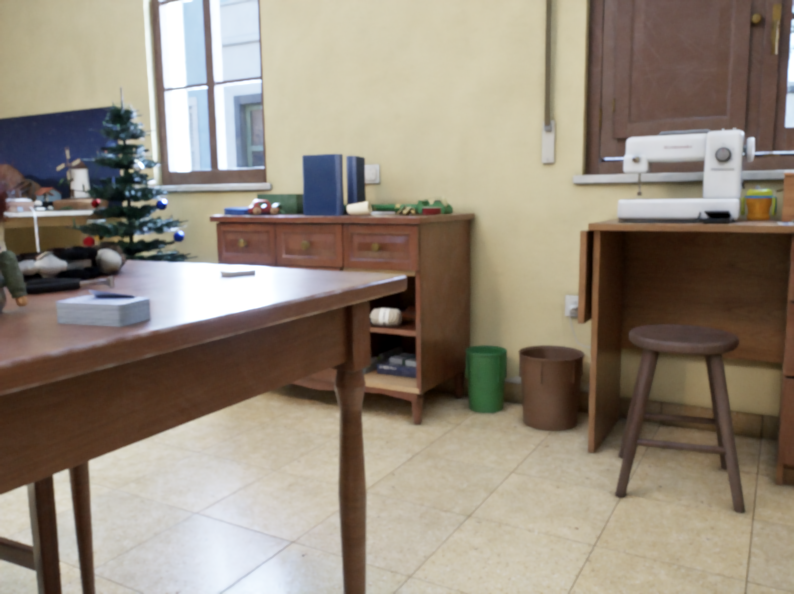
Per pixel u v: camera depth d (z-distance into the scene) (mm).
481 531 1743
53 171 4096
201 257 3595
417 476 2090
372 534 1735
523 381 2521
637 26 2452
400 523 1791
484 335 2857
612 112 2542
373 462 2204
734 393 2414
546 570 1559
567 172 2601
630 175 2471
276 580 1532
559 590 1479
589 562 1590
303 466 2178
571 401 2467
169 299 762
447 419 2619
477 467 2154
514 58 2644
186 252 3644
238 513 1859
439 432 2476
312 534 1739
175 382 676
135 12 3600
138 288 860
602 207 2554
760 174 2270
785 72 2259
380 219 2452
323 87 3088
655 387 2544
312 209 2676
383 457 2245
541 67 2597
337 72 3042
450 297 2679
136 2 3587
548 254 2678
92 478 2105
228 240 2846
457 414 2677
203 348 707
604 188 2541
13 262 681
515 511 1851
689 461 2181
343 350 936
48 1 3926
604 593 1466
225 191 3454
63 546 1693
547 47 2545
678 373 2497
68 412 575
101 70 3784
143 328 593
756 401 2382
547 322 2716
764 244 2269
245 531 1758
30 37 4045
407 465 2177
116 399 617
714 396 2052
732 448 1836
